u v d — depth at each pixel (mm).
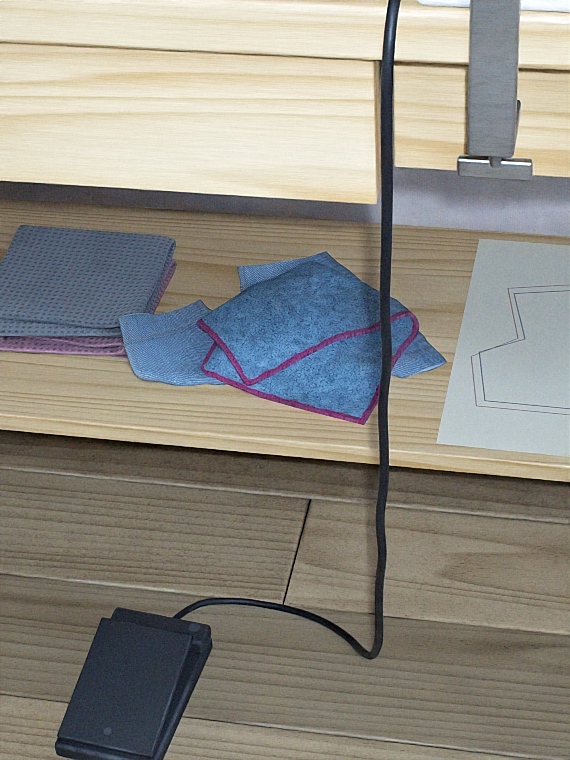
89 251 1599
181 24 861
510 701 1438
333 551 1587
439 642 1493
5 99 939
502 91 838
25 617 1541
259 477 1670
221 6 850
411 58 848
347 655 1487
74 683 1478
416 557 1575
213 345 1516
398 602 1533
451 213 1682
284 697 1454
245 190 948
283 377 1475
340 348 1491
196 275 1615
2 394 1492
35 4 870
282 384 1471
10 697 1469
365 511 1626
